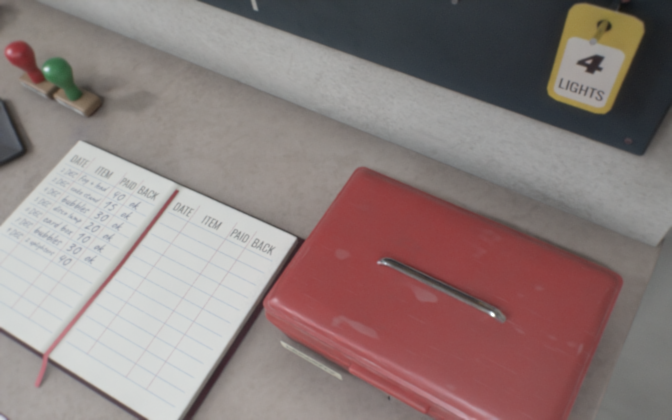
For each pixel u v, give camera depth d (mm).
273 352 557
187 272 595
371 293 488
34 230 641
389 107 616
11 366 577
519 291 476
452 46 483
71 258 618
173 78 755
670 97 412
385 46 525
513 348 453
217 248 606
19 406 556
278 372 547
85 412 546
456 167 638
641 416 974
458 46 479
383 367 459
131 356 556
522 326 461
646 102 426
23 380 569
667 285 654
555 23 414
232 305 572
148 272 600
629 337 789
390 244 509
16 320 588
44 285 605
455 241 504
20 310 593
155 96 742
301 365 548
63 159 688
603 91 399
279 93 710
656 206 524
